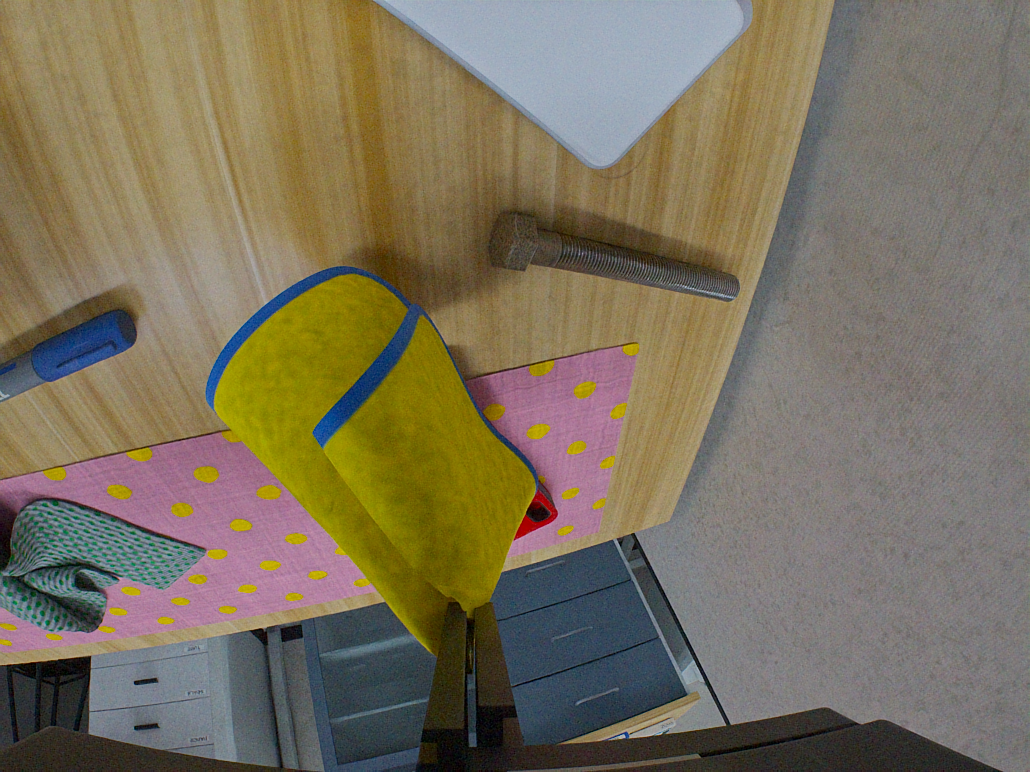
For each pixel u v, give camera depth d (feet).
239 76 0.538
